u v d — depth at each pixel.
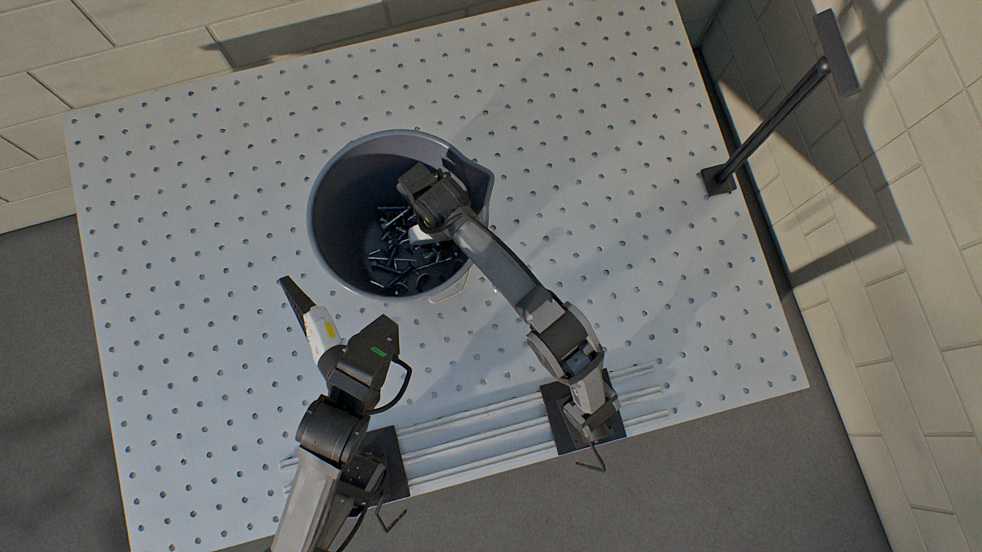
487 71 1.627
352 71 1.624
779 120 1.254
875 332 2.012
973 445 1.743
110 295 1.517
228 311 1.513
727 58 2.405
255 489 1.443
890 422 2.064
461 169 1.323
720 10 2.361
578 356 1.140
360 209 1.478
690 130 1.604
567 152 1.591
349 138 1.592
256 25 1.754
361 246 1.529
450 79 1.622
